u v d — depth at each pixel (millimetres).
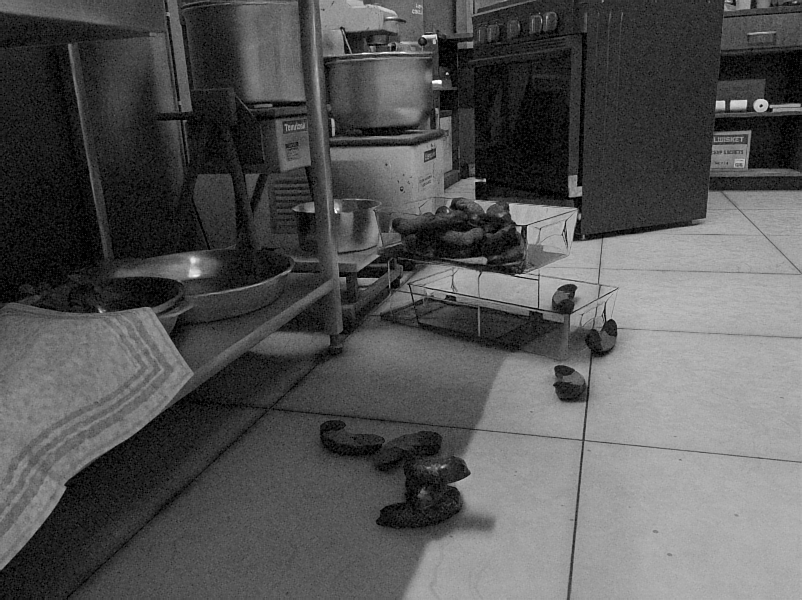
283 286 1400
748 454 1100
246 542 938
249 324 1251
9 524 708
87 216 1703
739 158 3706
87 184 1675
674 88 2653
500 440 1180
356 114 2260
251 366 1563
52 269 1636
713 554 871
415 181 2240
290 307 1350
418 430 1229
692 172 2793
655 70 2599
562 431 1201
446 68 4228
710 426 1195
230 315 1282
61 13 753
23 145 1540
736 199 3451
